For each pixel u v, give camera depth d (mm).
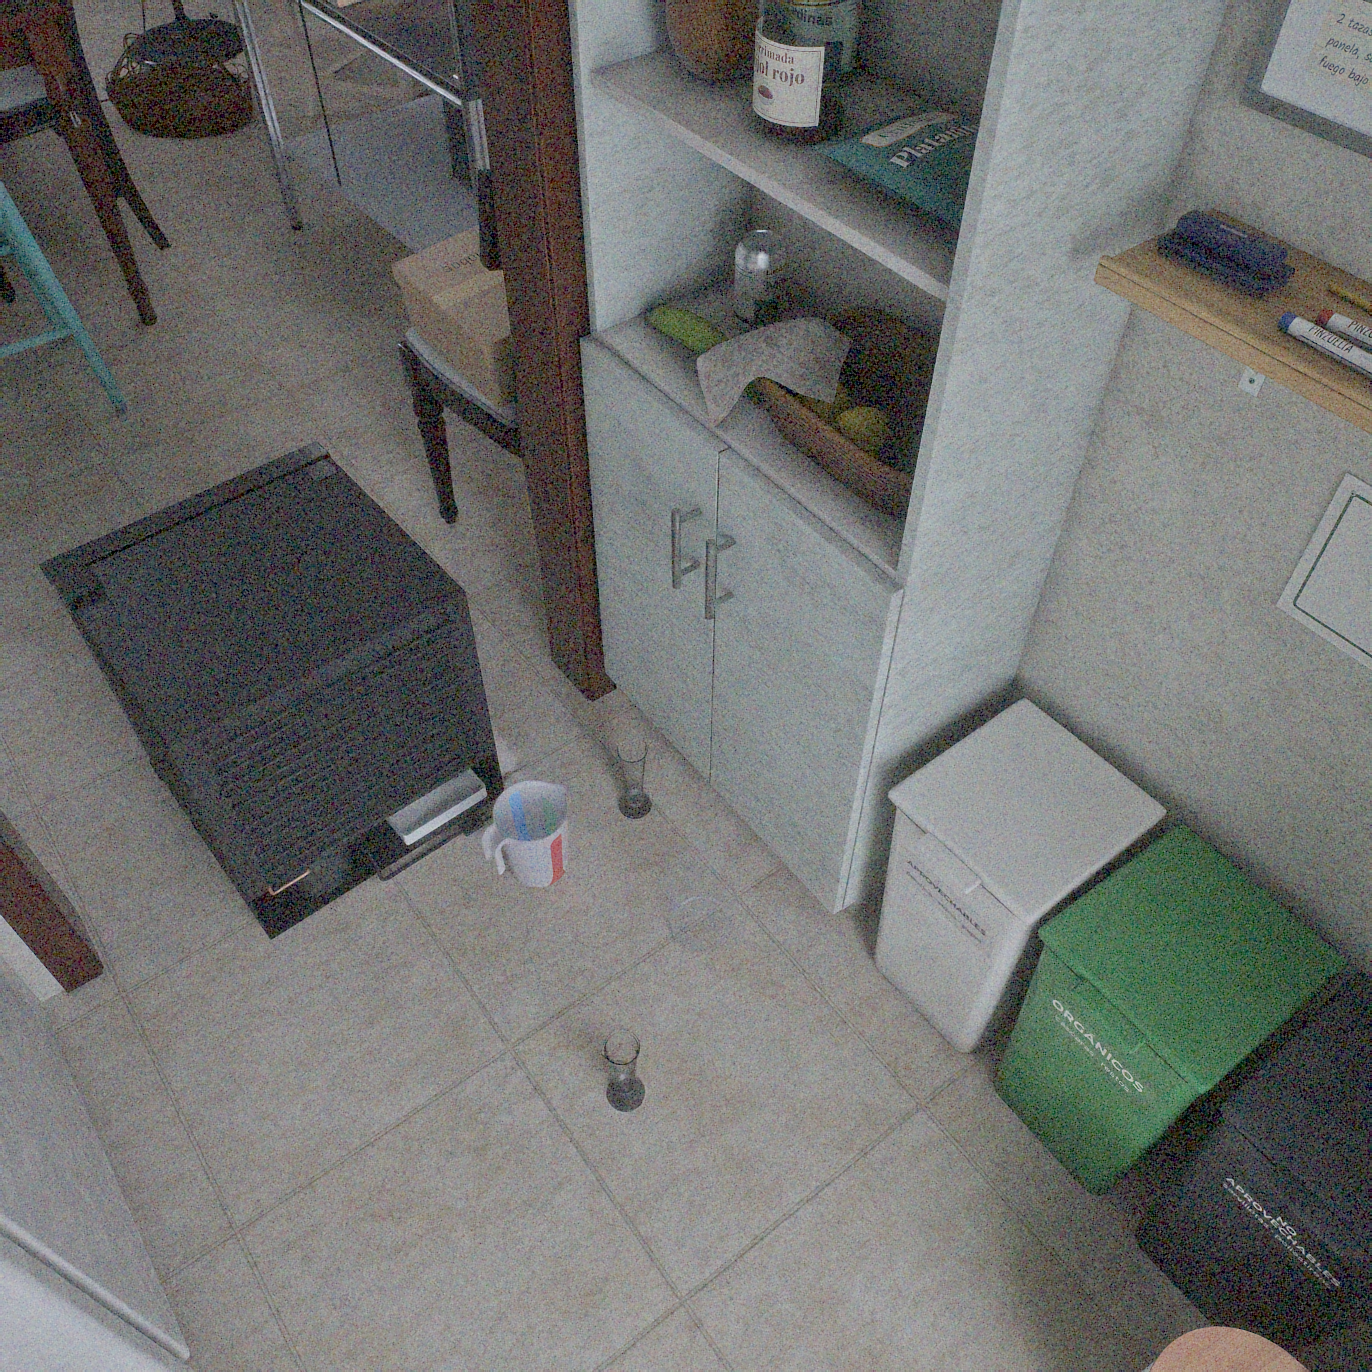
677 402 1520
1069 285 1127
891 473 1276
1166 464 1300
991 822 1482
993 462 1248
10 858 1588
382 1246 1581
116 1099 1710
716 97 1313
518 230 1557
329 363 2895
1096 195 1063
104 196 2741
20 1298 1026
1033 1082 1596
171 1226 1598
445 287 1988
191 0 4398
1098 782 1522
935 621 1397
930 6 1248
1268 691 1329
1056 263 1091
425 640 1669
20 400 2798
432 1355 1497
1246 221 1099
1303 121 1001
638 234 1548
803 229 1576
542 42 1336
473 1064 1744
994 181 963
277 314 3035
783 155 1224
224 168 3546
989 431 1203
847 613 1386
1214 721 1415
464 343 1942
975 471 1236
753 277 1534
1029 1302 1537
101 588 1679
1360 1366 1489
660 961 1852
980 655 1541
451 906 1916
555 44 1347
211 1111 1699
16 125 2831
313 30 4216
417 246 2814
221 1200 1619
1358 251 1029
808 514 1382
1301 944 1372
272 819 1698
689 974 1838
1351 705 1249
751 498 1443
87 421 2745
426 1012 1797
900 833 1556
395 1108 1702
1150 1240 1539
